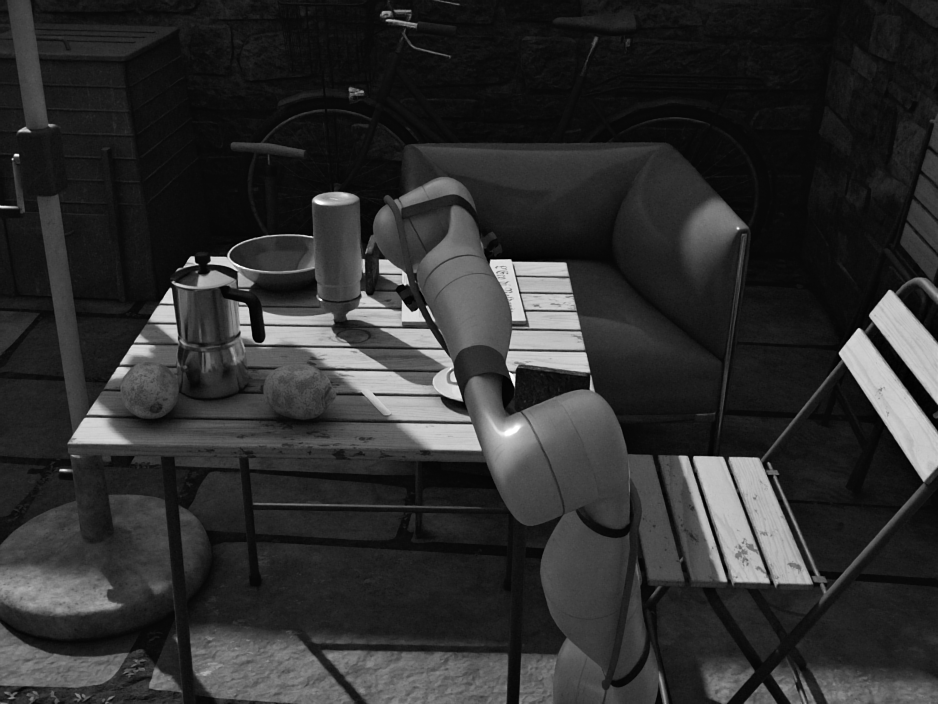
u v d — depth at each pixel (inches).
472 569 93.72
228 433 57.36
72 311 82.50
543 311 72.70
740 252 88.17
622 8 150.57
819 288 151.78
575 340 68.35
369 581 92.05
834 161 145.39
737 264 88.69
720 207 92.16
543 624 87.32
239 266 73.02
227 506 101.99
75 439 56.61
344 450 56.14
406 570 93.48
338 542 97.09
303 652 84.04
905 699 80.23
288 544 96.73
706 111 137.26
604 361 92.11
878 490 105.75
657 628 87.11
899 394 64.80
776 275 157.01
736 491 72.00
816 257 153.06
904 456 111.66
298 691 80.25
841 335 138.52
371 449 56.13
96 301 145.44
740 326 140.55
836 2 148.24
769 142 156.48
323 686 80.74
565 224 106.94
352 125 160.76
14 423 115.57
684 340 93.73
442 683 81.17
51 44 139.84
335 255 67.29
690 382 92.70
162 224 146.98
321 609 88.68
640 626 43.02
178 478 106.24
